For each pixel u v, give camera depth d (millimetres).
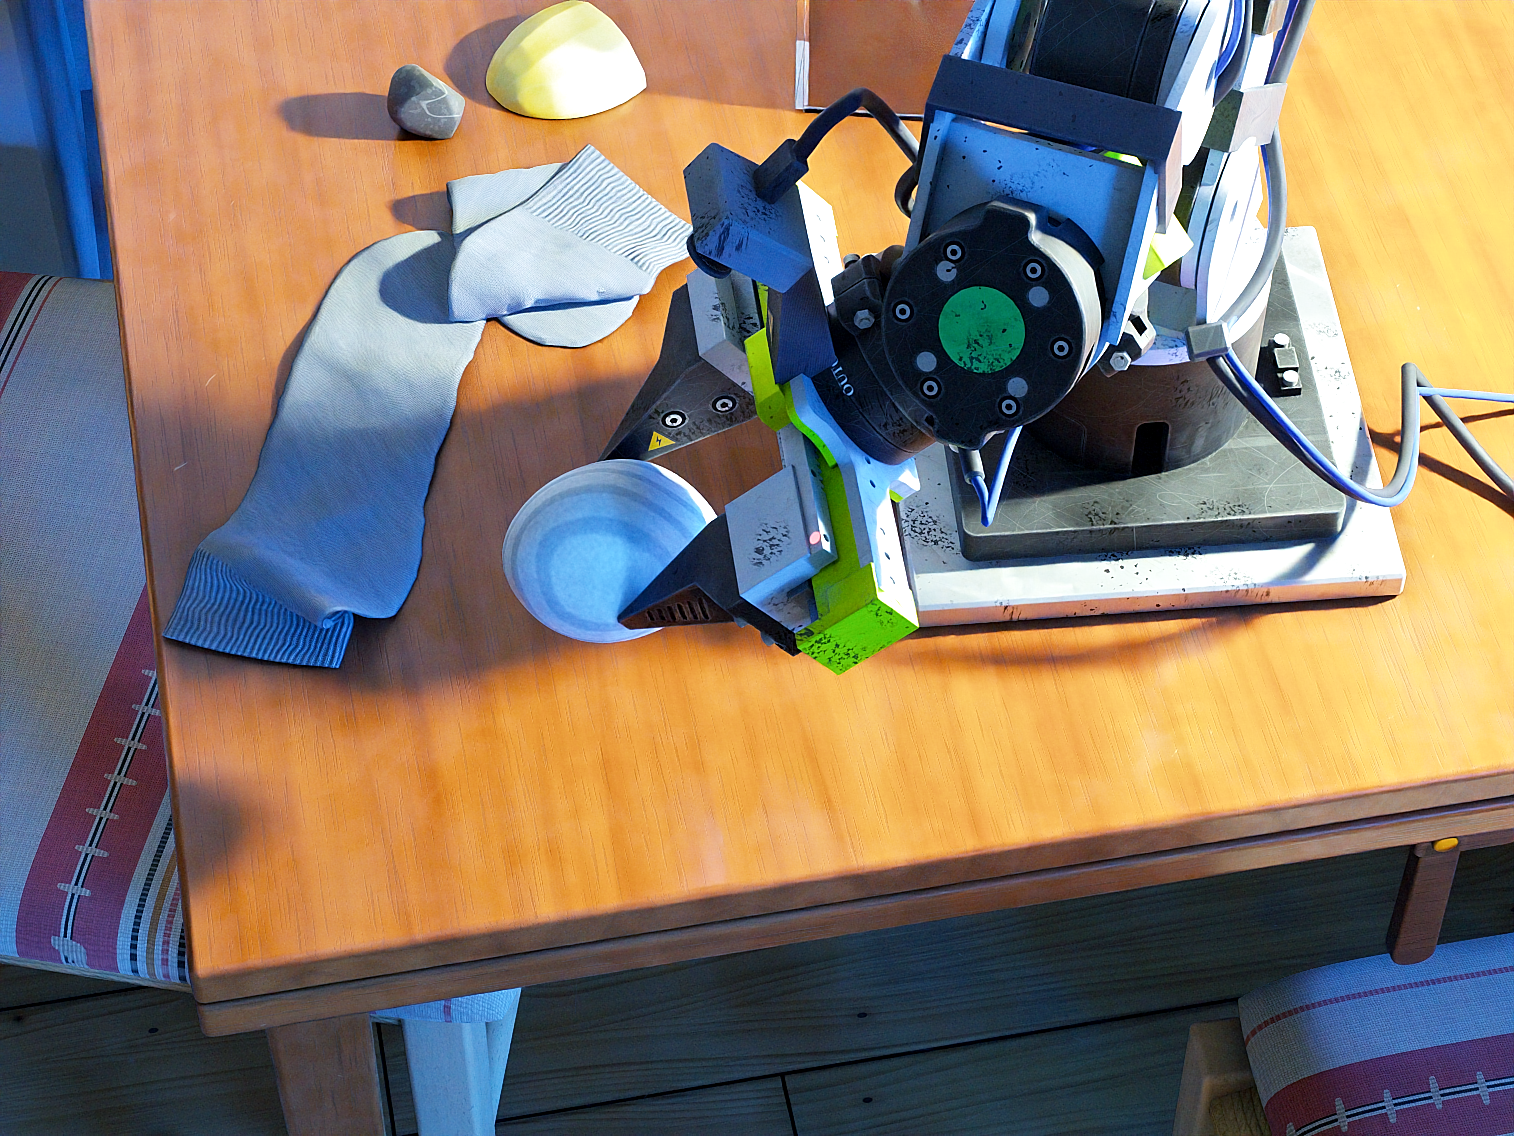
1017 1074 2039
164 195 1443
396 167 1454
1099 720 1276
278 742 1269
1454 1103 1461
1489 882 2124
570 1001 2069
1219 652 1296
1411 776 1261
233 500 1340
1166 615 1307
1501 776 1266
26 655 1612
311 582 1289
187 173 1451
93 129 2297
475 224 1424
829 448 1121
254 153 1459
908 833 1245
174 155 1458
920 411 1111
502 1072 1724
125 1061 2043
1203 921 2106
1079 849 1250
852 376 1116
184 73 1489
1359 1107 1463
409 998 1242
